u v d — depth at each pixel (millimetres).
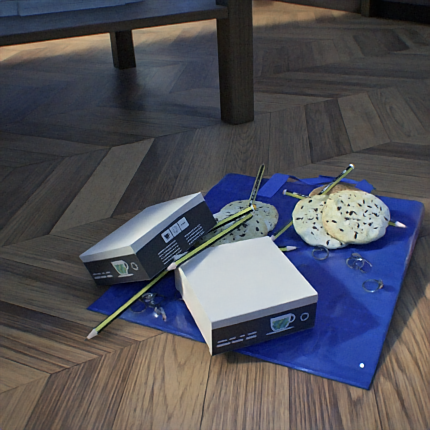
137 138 1202
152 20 1075
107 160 1097
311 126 1220
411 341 598
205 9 1120
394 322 627
